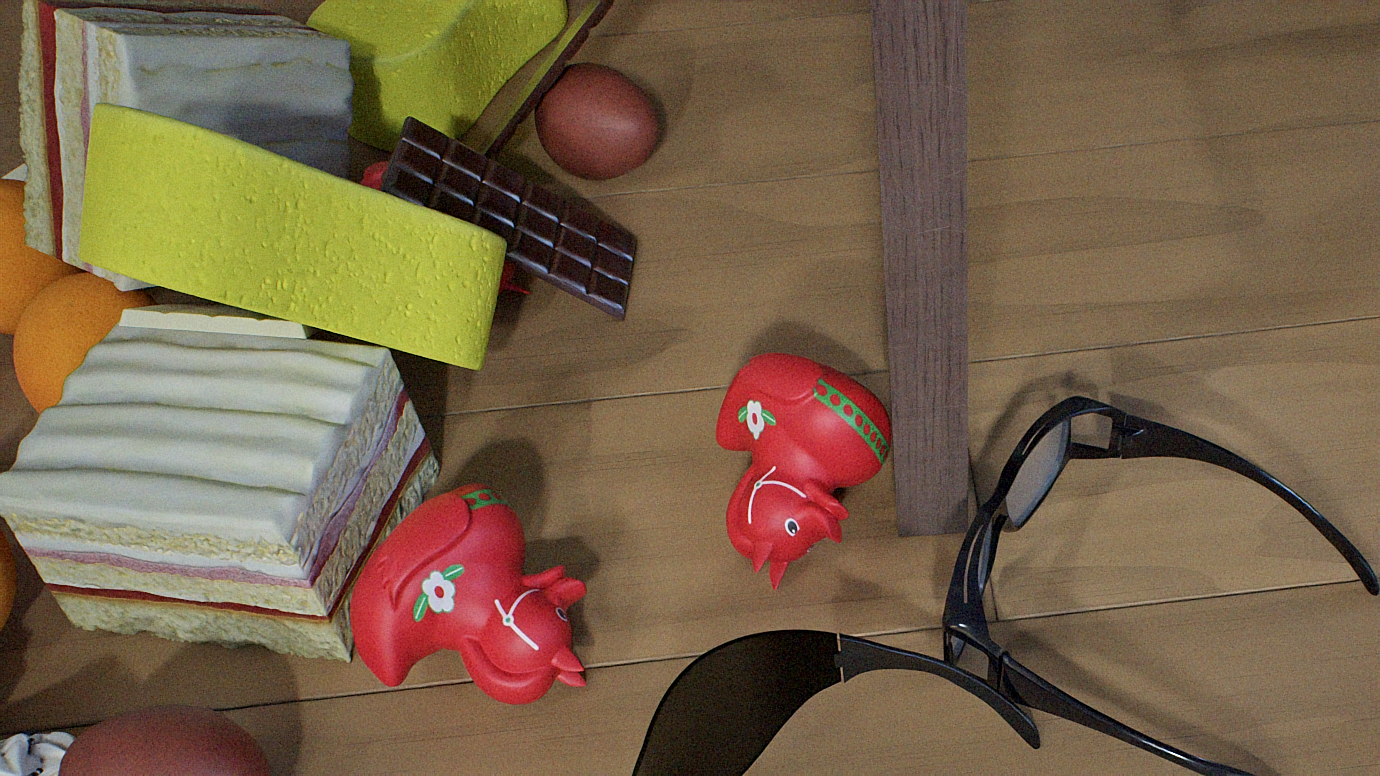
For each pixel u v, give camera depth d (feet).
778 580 2.094
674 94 2.875
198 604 1.995
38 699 2.023
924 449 2.041
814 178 2.699
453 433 2.318
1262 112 2.783
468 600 1.916
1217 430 2.276
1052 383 2.352
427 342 2.073
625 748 1.947
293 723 1.988
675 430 2.310
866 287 2.509
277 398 1.993
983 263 2.538
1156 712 1.958
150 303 2.265
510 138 2.588
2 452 2.325
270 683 2.028
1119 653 2.020
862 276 2.527
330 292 1.954
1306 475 2.212
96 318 2.175
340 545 1.984
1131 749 1.923
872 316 2.463
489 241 2.119
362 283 1.987
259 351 2.039
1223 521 2.161
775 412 2.051
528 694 1.933
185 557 1.918
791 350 2.417
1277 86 2.834
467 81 2.772
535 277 2.546
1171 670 1.999
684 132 2.797
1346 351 2.375
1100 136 2.752
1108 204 2.627
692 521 2.191
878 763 1.921
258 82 2.285
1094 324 2.434
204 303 2.531
